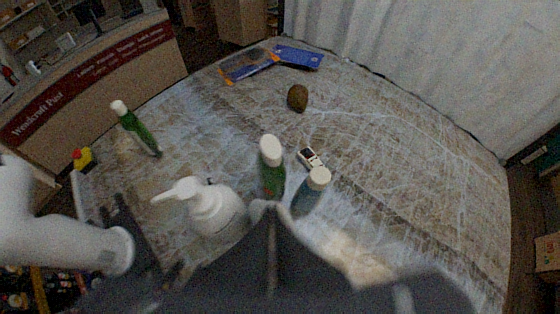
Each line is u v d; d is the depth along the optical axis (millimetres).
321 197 289
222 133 536
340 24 752
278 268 66
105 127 1355
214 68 761
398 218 389
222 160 482
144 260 294
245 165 475
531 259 661
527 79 289
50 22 1118
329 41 867
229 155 492
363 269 324
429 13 445
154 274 285
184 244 349
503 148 473
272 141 257
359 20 674
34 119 723
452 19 395
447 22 412
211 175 454
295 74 732
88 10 778
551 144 1051
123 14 1117
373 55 747
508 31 263
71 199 1033
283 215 184
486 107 466
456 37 432
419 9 469
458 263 298
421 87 673
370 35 687
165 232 360
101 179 423
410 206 406
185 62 2266
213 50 2460
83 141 1201
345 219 394
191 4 2553
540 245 652
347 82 717
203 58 2310
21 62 1003
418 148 522
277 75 723
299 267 61
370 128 565
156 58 1451
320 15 763
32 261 98
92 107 1152
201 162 476
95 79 1059
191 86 681
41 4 853
